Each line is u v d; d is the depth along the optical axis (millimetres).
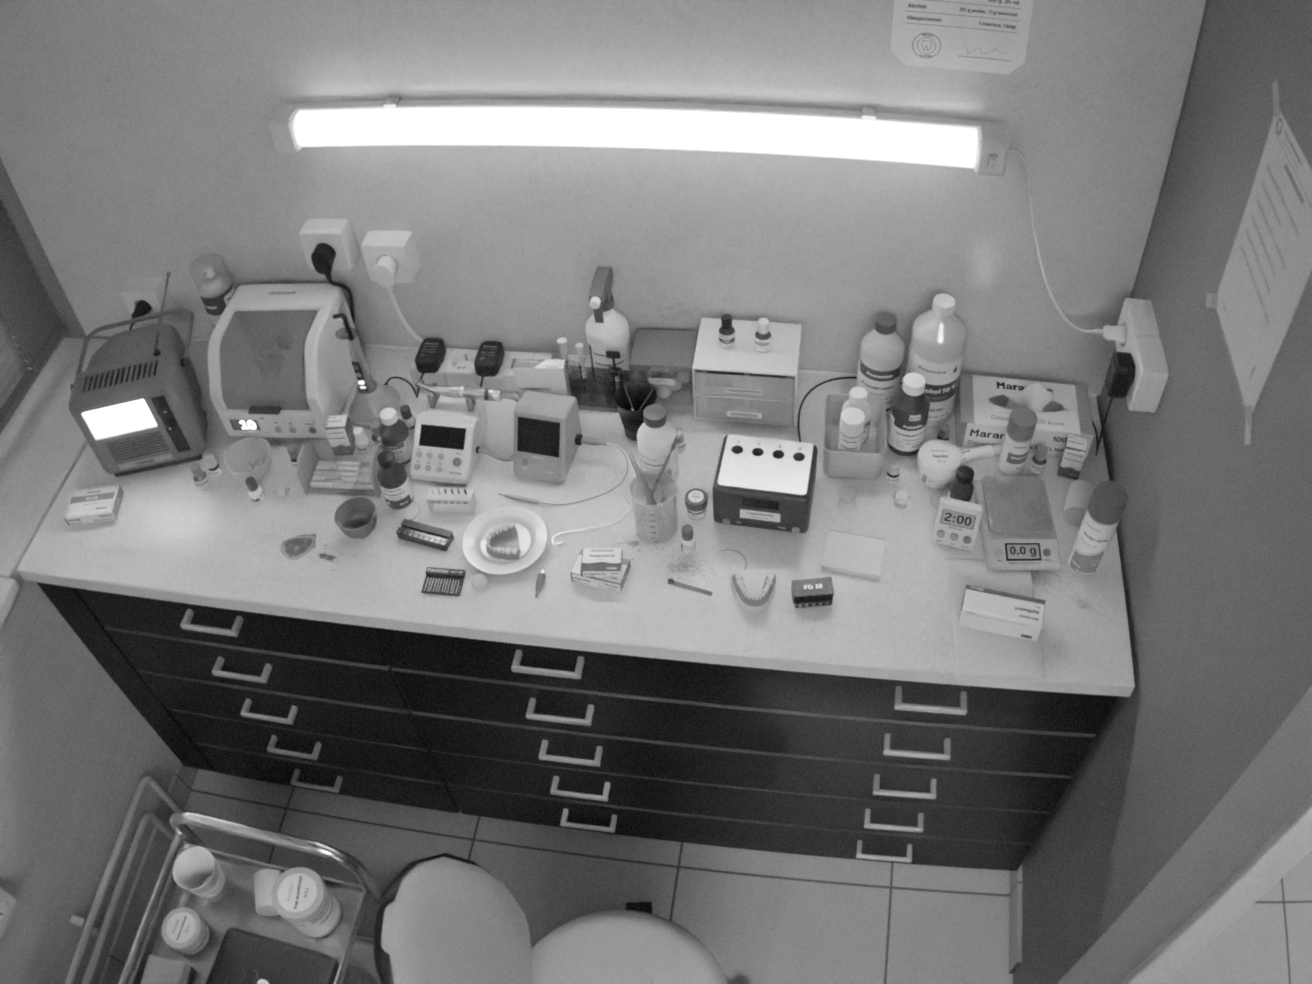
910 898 2196
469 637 1663
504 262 1863
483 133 1594
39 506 1866
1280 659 1029
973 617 1567
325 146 1719
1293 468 1037
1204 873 1307
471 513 1784
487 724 1915
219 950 1506
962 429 1787
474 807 2226
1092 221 1609
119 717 2153
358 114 1613
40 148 1780
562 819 2138
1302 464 1014
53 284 2059
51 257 1991
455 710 1895
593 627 1632
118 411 1762
